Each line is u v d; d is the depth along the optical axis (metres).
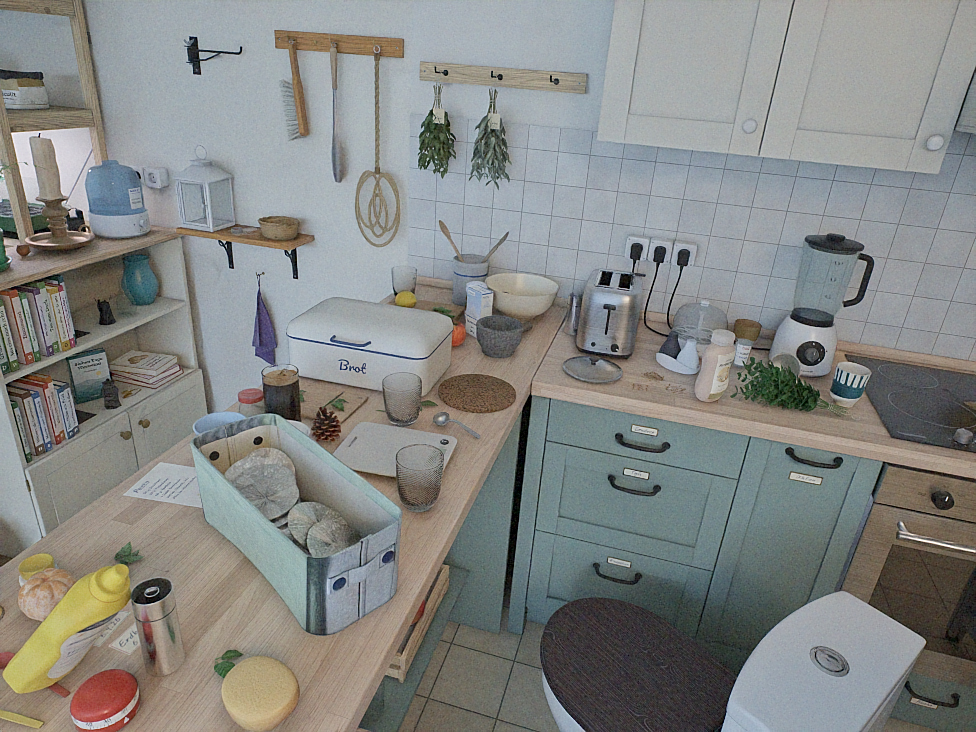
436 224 2.212
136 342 2.692
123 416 2.312
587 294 1.779
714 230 1.976
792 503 1.619
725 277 2.021
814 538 1.640
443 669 1.898
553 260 2.149
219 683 0.802
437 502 1.165
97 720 0.714
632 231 2.044
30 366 1.955
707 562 1.743
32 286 1.955
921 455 1.458
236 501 0.944
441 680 1.863
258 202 2.376
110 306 2.439
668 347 1.790
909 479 1.486
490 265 2.216
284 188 2.325
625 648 1.476
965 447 1.480
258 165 2.318
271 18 2.103
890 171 1.792
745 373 1.791
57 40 2.345
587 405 1.661
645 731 1.291
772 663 1.048
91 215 2.236
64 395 2.093
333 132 2.144
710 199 1.946
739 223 1.949
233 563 0.991
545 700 1.828
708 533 1.708
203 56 2.217
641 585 1.841
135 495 1.121
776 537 1.668
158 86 2.306
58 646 0.719
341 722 0.767
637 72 1.586
